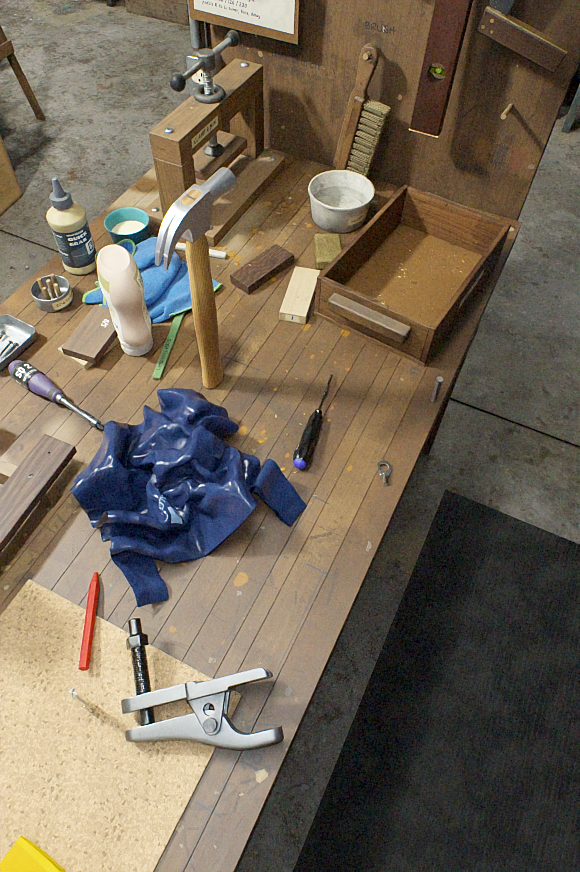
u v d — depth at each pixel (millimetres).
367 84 1105
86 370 976
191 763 659
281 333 1030
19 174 2781
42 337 1016
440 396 958
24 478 803
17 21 3676
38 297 1068
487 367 2162
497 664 1578
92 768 654
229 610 759
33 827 623
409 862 1336
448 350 1014
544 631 1630
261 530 822
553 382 2127
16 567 786
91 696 695
